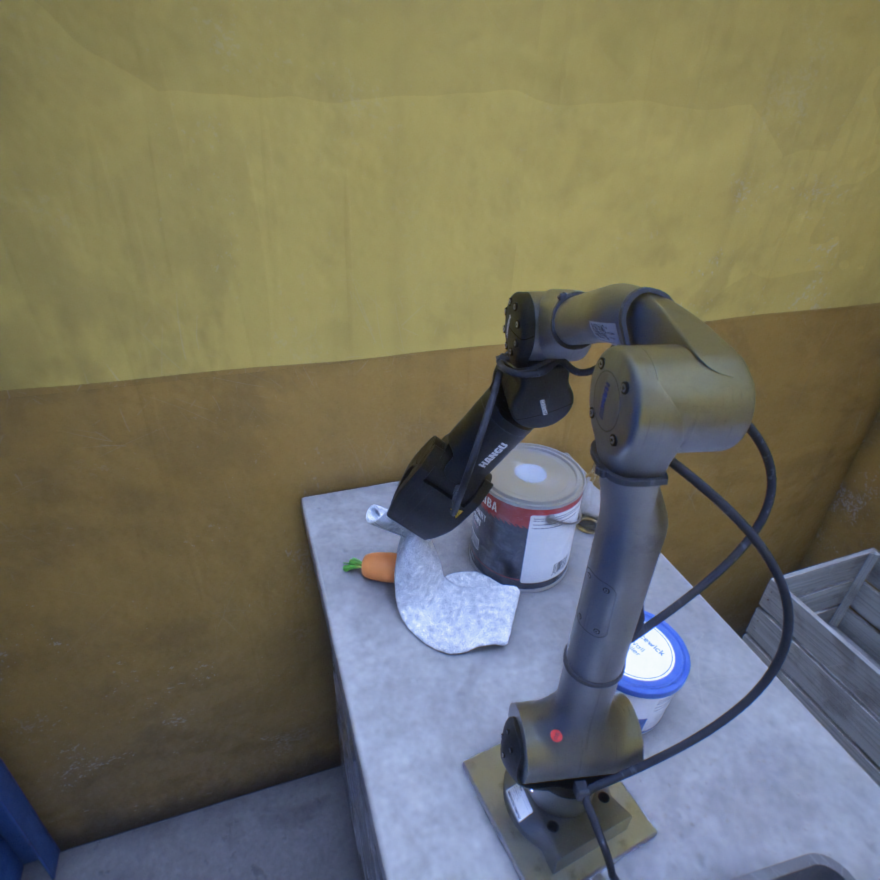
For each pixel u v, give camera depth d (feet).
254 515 3.243
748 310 3.644
